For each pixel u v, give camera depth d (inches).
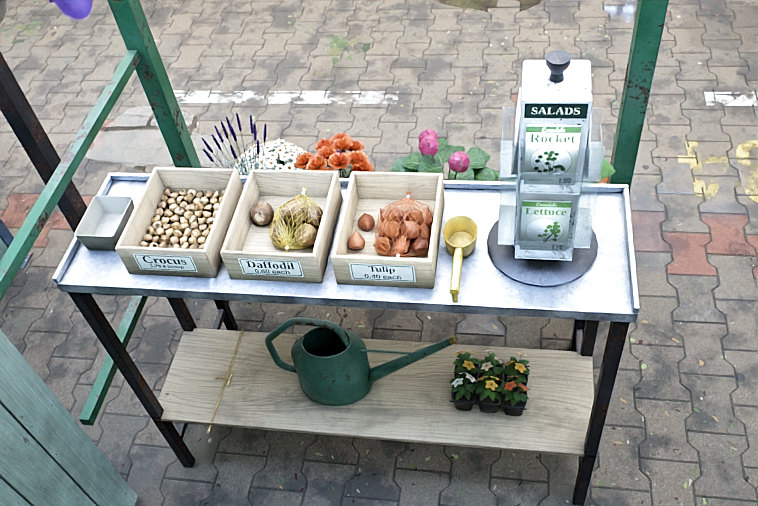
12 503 65.92
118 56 152.42
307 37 149.32
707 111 122.57
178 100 140.31
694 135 119.24
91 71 149.84
